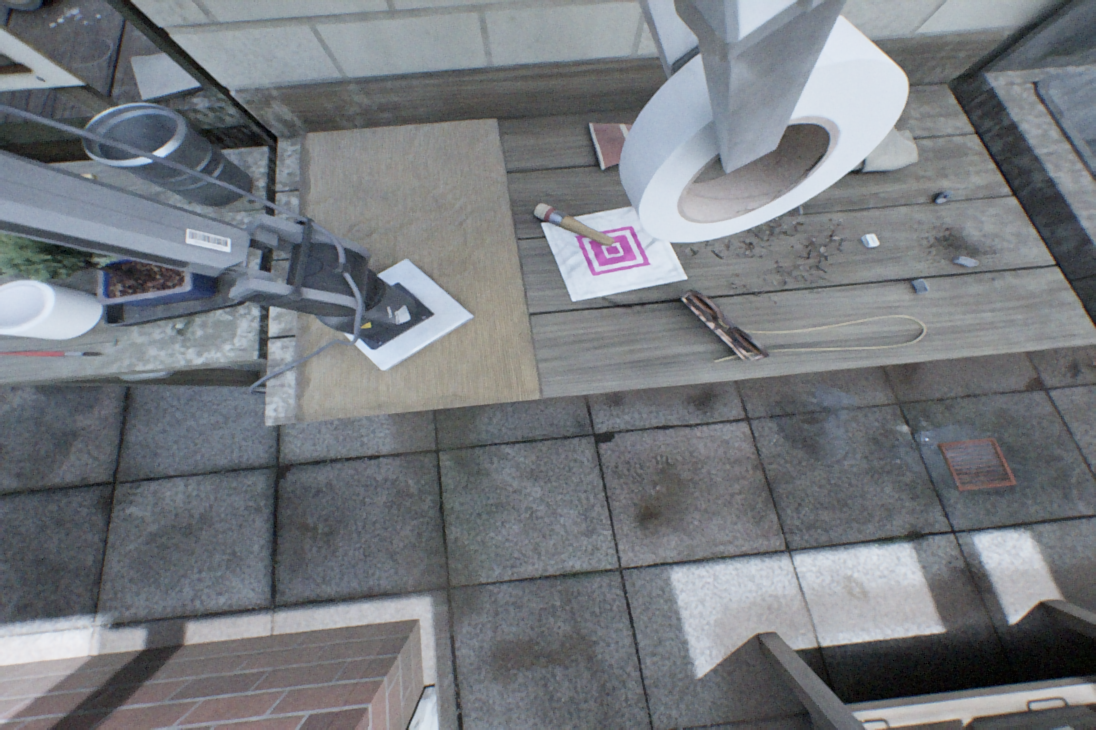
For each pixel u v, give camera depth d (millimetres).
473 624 1053
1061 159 470
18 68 364
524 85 451
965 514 1128
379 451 1185
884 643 1037
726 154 127
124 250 187
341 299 265
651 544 1108
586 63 439
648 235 451
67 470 1173
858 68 110
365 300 307
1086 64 512
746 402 1225
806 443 1188
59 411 1224
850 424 1204
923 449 1182
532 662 1027
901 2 429
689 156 138
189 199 480
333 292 262
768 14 53
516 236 451
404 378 401
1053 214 467
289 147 491
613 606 1064
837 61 106
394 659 895
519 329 417
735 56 73
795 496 1144
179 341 448
